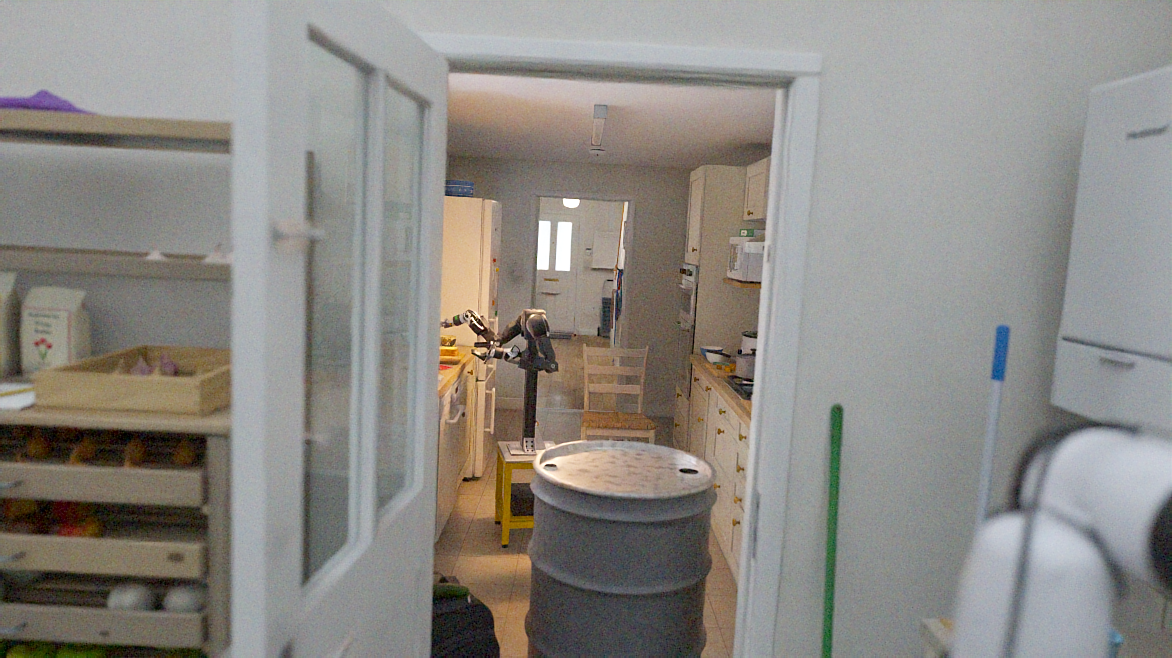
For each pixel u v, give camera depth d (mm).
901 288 1820
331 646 1266
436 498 3761
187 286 1815
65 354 1664
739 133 4650
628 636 2398
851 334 1832
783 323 1814
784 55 1745
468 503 4655
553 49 1743
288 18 991
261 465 1000
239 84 949
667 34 1754
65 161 1782
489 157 6947
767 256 1880
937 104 1773
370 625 1452
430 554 1852
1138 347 1452
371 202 1352
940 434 1860
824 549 1891
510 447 4169
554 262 12862
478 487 4956
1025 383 1847
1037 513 641
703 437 4505
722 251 4979
